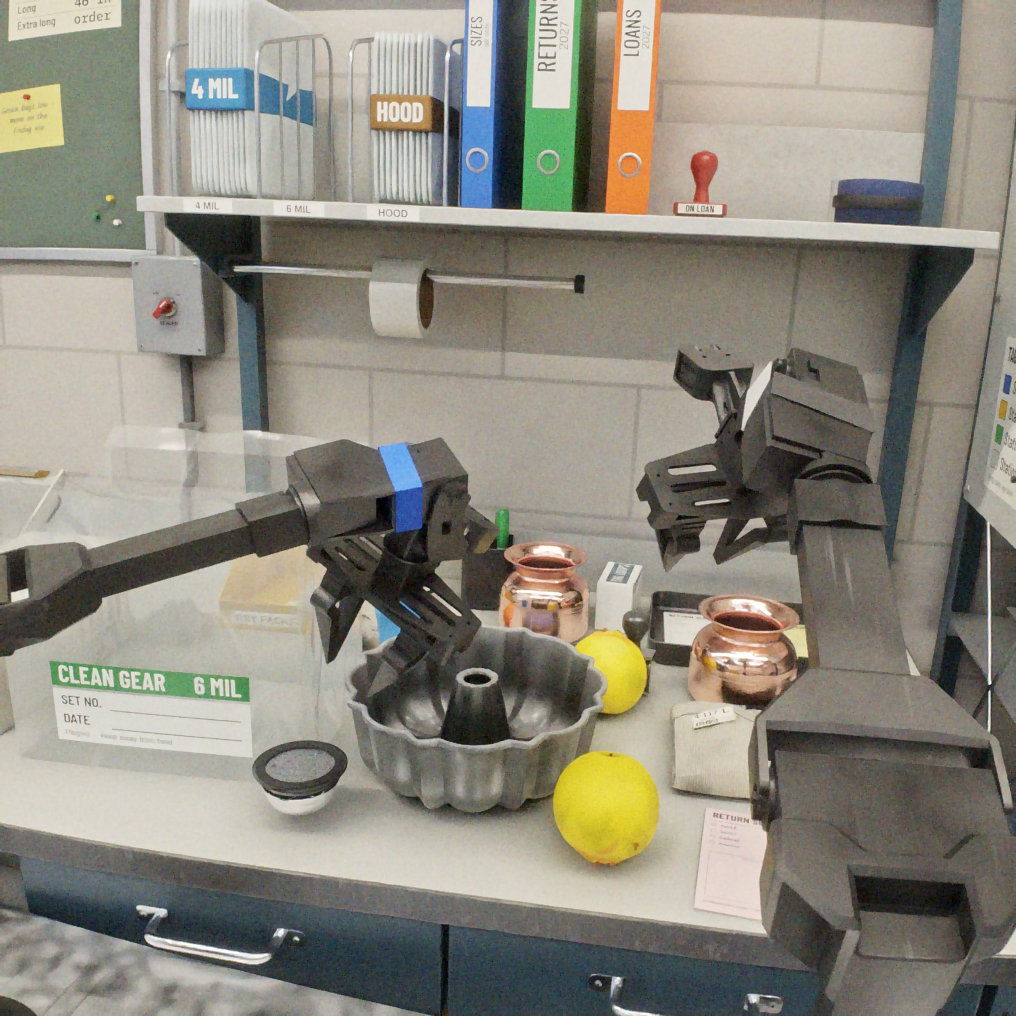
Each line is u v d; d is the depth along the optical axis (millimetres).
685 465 694
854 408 574
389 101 1080
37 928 901
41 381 1547
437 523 697
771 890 362
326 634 797
